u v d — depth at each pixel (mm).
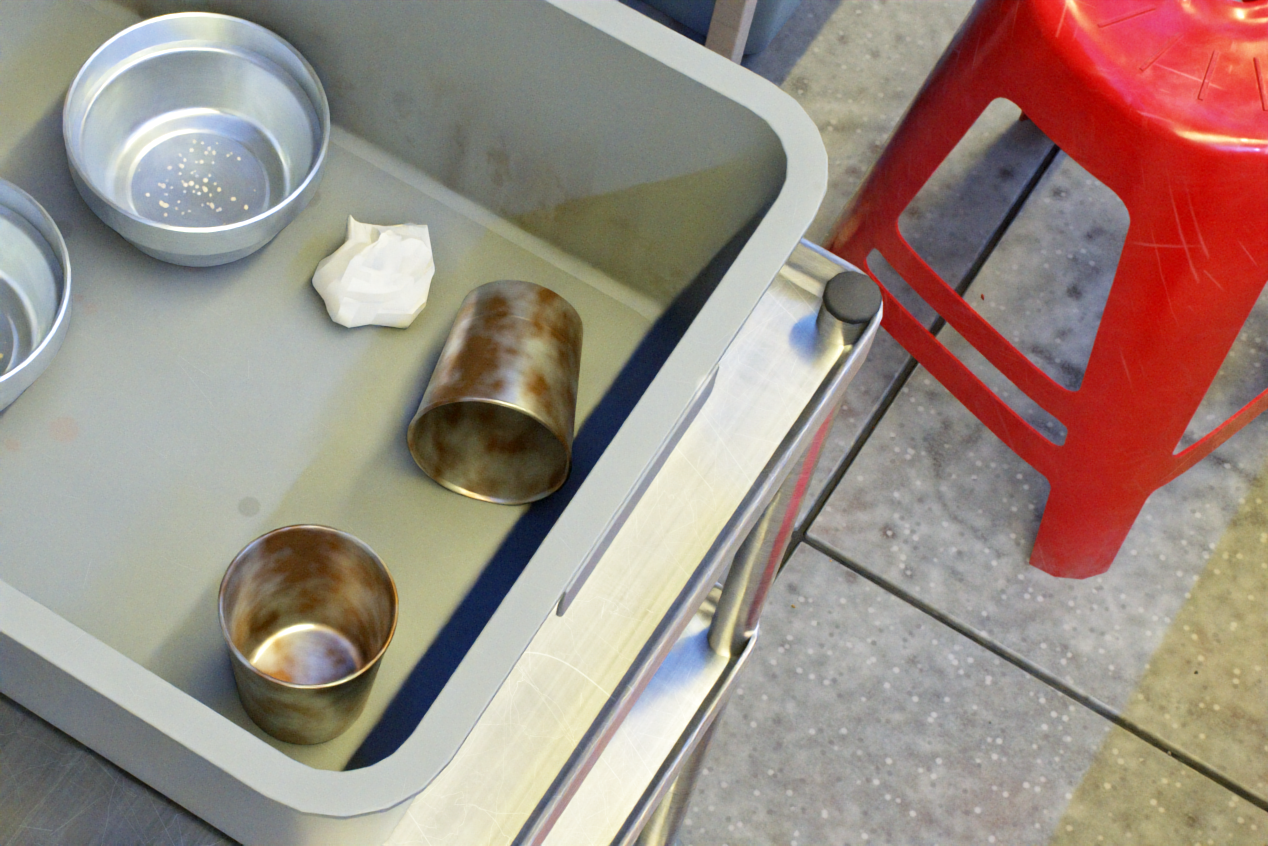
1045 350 2295
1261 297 2330
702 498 1206
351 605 1135
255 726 1139
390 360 1229
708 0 2393
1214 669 2157
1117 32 1877
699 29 2432
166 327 1232
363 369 1226
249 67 1259
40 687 1092
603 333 1241
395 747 1137
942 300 2101
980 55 1960
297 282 1247
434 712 986
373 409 1216
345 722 1126
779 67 2427
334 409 1215
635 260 1234
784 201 1103
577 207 1230
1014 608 2175
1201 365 1995
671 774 1477
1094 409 2042
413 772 974
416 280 1227
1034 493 2227
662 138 1167
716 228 1185
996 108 2415
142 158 1271
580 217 1234
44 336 1198
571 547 1021
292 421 1211
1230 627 2176
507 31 1175
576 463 1207
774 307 1257
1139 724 2131
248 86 1266
